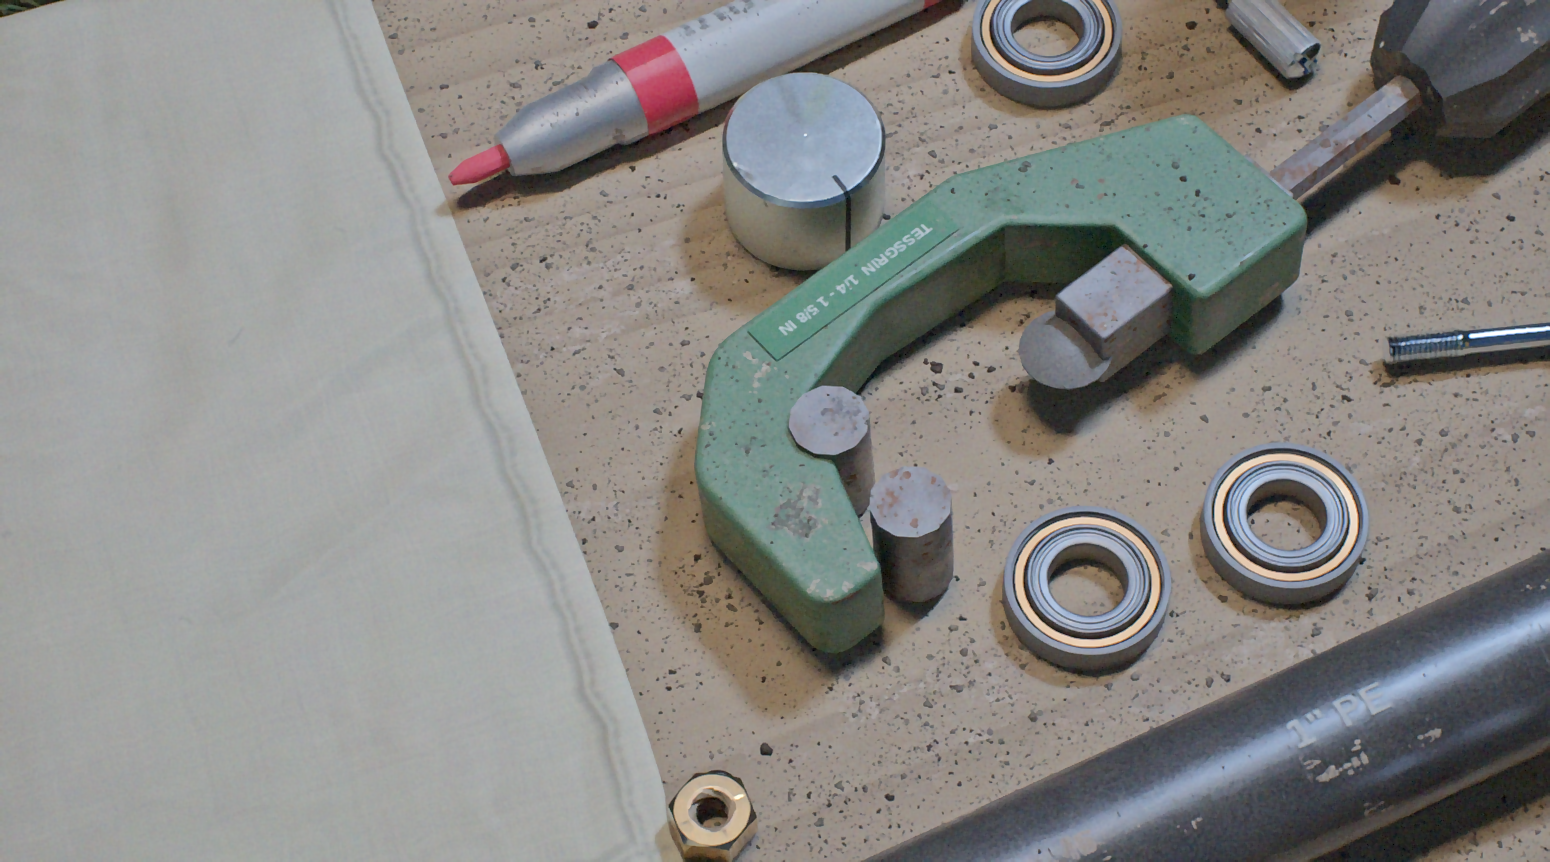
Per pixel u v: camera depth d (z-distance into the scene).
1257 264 0.563
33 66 0.617
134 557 0.564
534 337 0.587
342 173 0.606
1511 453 0.571
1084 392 0.579
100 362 0.585
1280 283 0.577
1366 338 0.584
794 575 0.533
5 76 0.616
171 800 0.539
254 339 0.587
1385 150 0.605
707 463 0.546
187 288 0.593
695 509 0.568
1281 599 0.554
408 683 0.550
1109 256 0.568
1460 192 0.600
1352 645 0.523
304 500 0.569
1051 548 0.555
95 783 0.541
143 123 0.612
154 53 0.619
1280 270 0.573
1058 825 0.501
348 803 0.539
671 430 0.576
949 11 0.624
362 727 0.546
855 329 0.560
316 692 0.549
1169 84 0.614
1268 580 0.550
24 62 0.617
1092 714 0.546
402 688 0.550
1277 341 0.584
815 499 0.541
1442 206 0.599
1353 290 0.589
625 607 0.558
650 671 0.551
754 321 0.562
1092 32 0.613
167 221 0.601
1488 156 0.604
